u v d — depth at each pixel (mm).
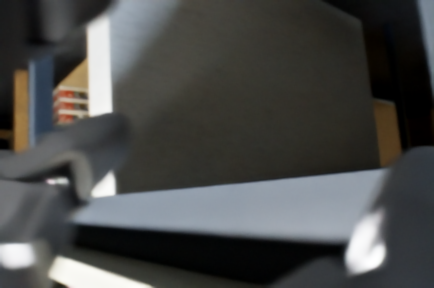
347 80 1442
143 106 825
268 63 1135
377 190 69
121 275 259
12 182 97
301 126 1198
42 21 92
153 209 298
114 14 810
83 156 118
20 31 74
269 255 198
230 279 223
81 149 116
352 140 1398
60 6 93
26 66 1838
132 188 779
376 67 2317
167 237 280
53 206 96
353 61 1499
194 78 934
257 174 1031
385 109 2911
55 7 91
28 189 96
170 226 277
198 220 250
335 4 1449
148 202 304
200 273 246
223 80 999
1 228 83
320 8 1392
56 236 98
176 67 902
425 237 50
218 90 982
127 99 802
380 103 2868
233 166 976
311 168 1200
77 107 1621
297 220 184
